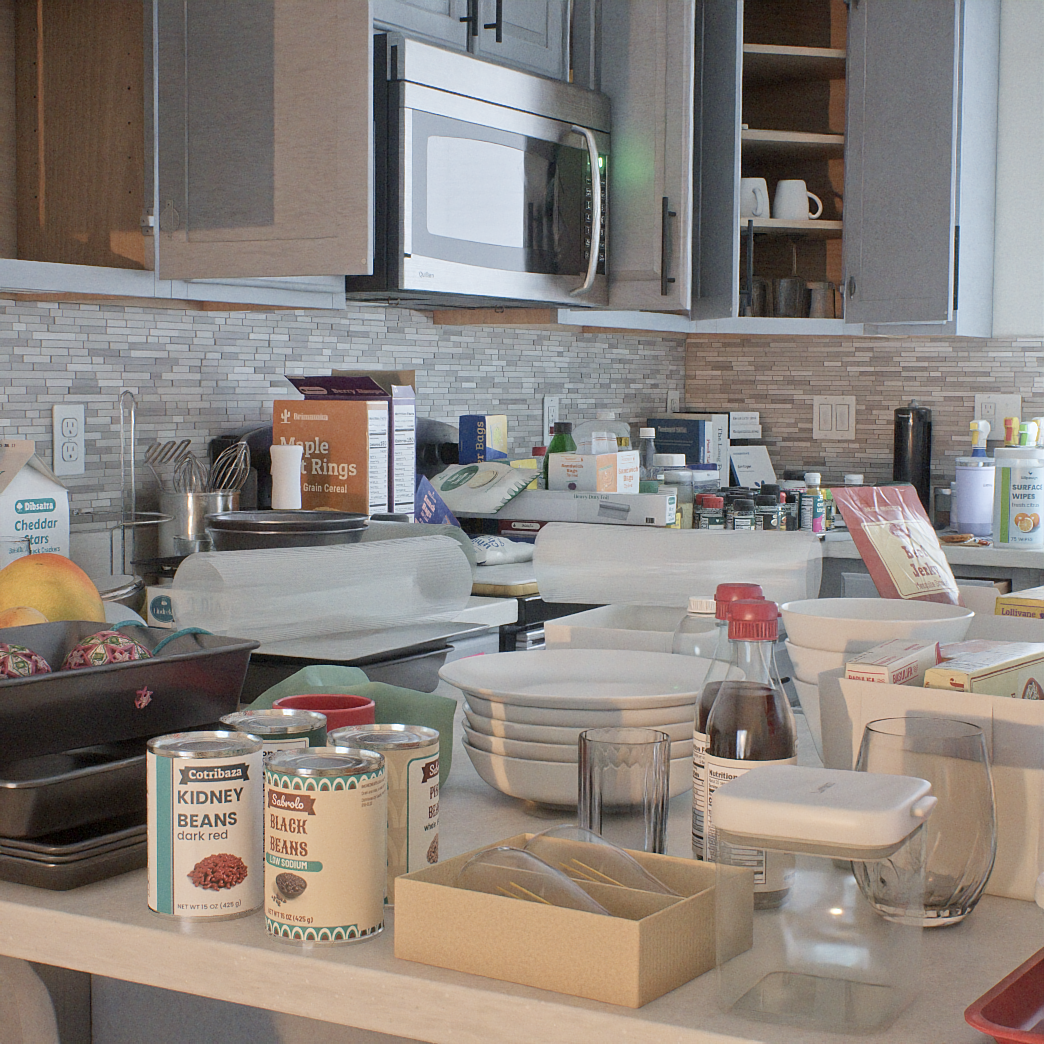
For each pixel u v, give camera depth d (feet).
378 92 10.520
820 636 5.431
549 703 4.967
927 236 14.316
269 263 8.928
